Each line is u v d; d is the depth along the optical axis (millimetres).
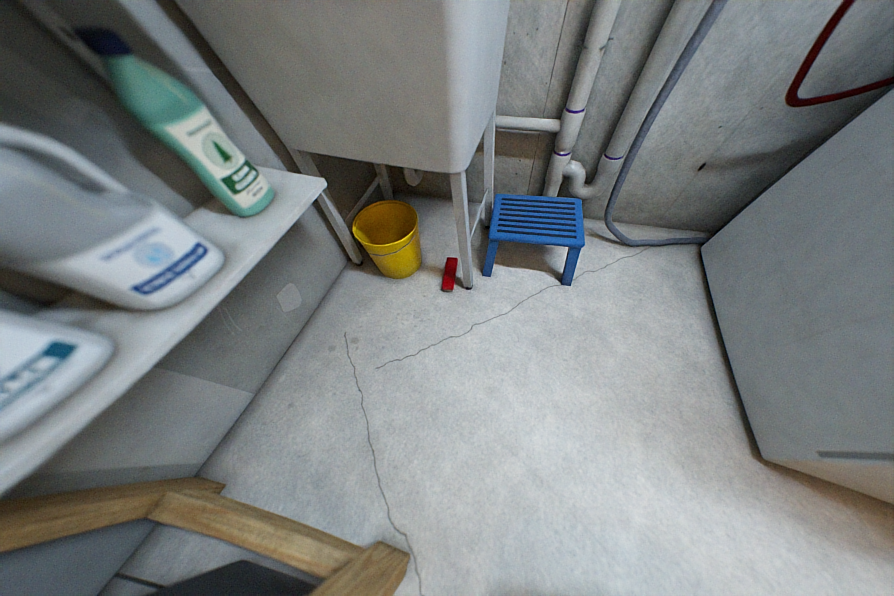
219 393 809
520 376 920
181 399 727
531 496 750
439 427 846
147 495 643
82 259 411
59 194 384
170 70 601
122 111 554
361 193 1221
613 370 921
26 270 414
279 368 976
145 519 744
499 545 704
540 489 757
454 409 872
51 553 630
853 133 773
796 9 758
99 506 583
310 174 838
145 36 572
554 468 780
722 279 1001
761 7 760
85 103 523
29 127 487
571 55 881
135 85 462
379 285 1157
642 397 873
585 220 1315
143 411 669
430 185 1417
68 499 580
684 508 736
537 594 664
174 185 625
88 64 516
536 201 1068
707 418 841
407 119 593
